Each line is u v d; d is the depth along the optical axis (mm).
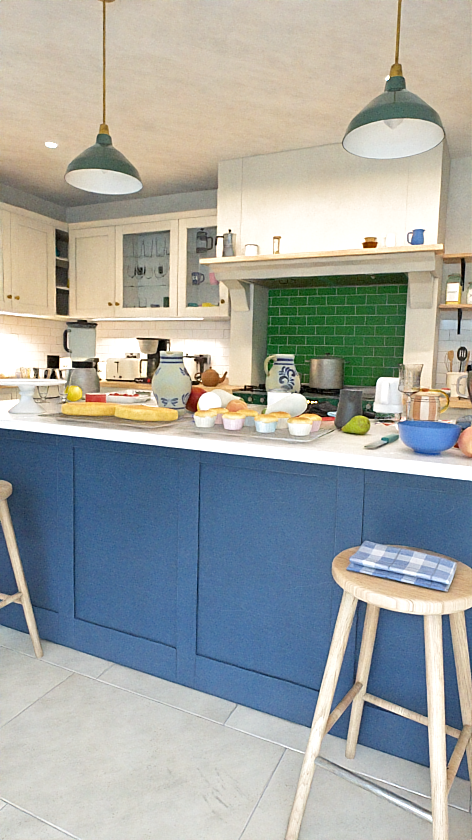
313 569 1576
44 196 4646
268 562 1637
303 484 1566
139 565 1853
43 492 2020
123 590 1893
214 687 1751
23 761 1459
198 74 2571
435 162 3098
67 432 1598
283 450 1303
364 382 3921
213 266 3664
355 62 2432
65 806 1318
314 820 1297
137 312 4345
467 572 1191
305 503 1569
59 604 2022
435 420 1836
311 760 1198
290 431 1402
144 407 1646
